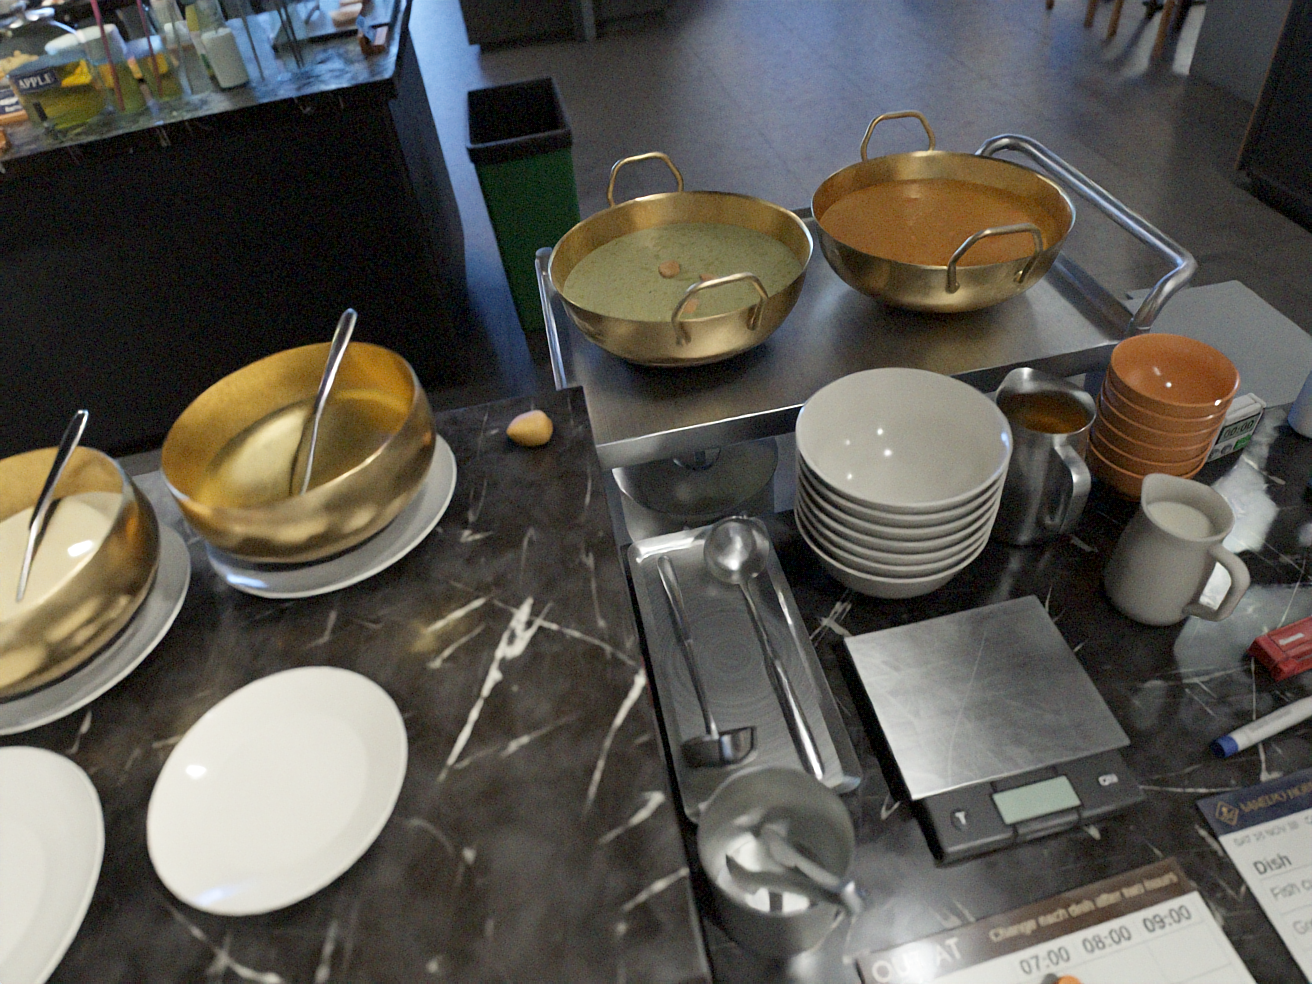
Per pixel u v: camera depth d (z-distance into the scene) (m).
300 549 0.553
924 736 0.679
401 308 2.273
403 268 2.196
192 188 1.949
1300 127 2.588
